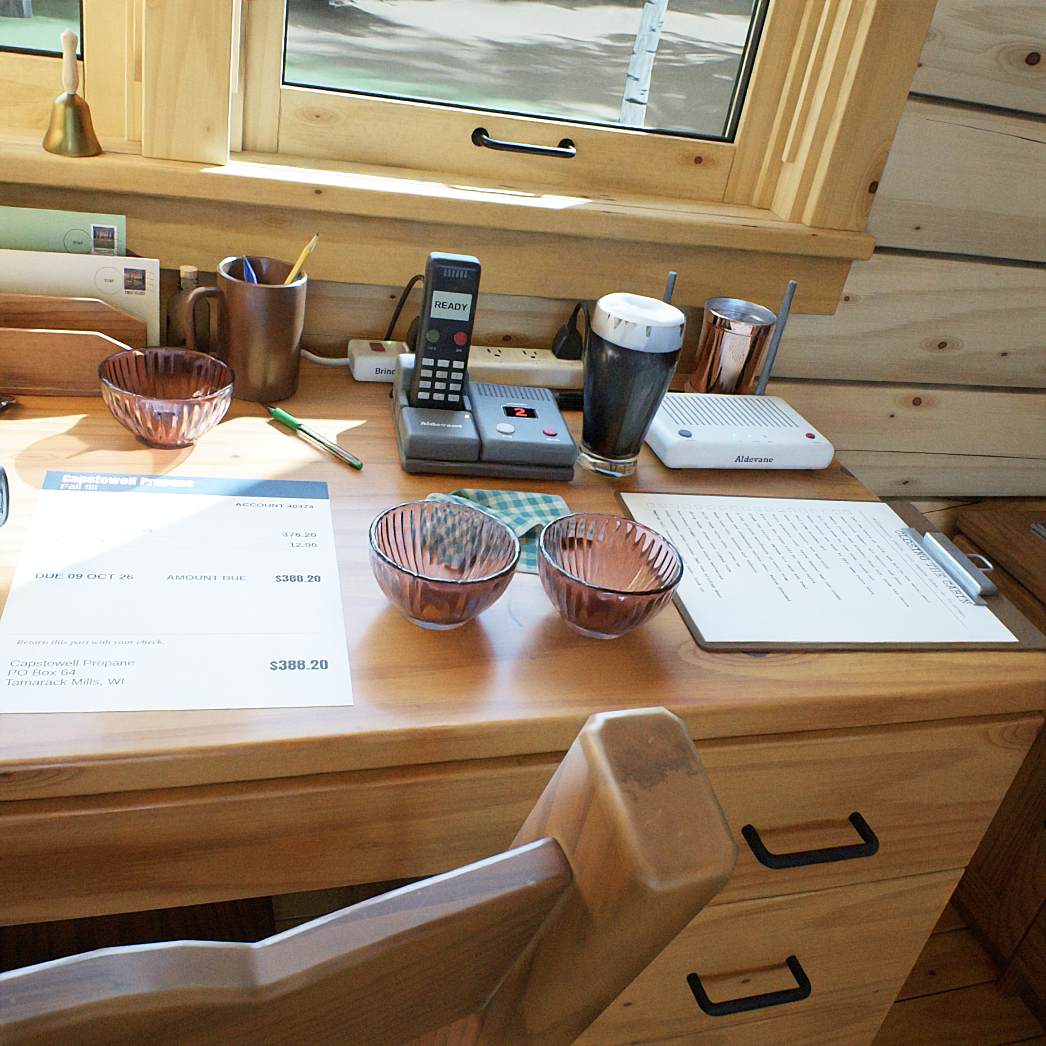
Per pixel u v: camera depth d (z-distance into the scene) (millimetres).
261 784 638
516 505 901
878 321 1356
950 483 1557
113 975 182
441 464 928
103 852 618
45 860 608
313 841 664
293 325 976
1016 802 1442
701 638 787
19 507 784
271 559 781
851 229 1246
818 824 817
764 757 755
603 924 231
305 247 1069
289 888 680
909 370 1427
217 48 957
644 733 239
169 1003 185
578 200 1149
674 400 1095
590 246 1160
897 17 1127
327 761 641
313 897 1432
